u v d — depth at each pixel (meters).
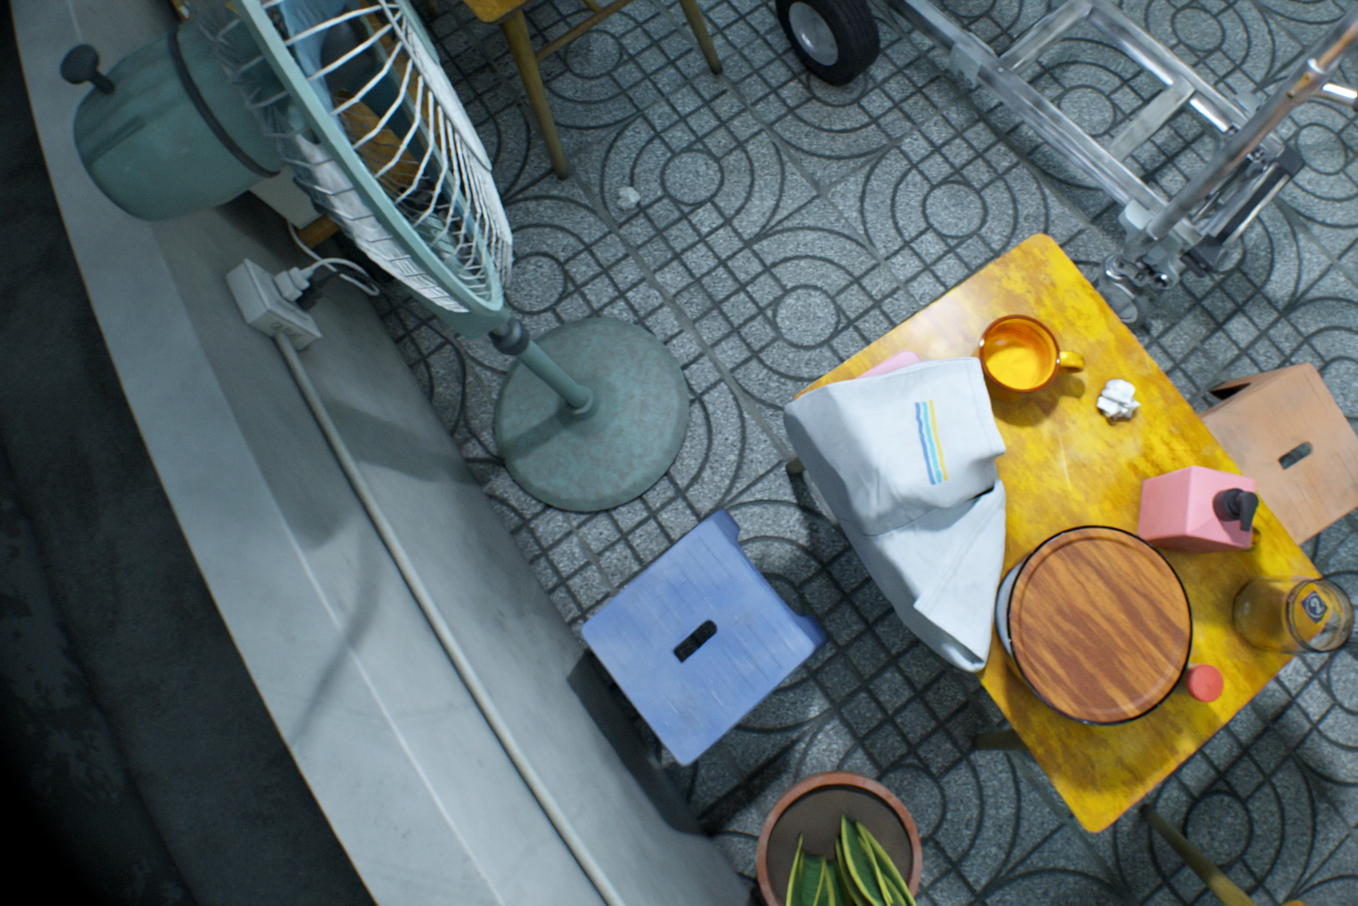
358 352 1.263
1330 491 1.145
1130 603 0.810
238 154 0.465
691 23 1.559
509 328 0.990
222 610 0.672
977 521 0.912
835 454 0.931
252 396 0.798
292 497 0.743
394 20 0.409
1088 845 1.239
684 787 1.279
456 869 0.607
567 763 0.936
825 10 1.494
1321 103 1.691
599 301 1.553
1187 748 0.843
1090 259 1.572
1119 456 0.950
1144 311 1.427
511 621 1.105
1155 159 1.644
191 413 0.731
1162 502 0.871
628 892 0.827
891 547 0.916
